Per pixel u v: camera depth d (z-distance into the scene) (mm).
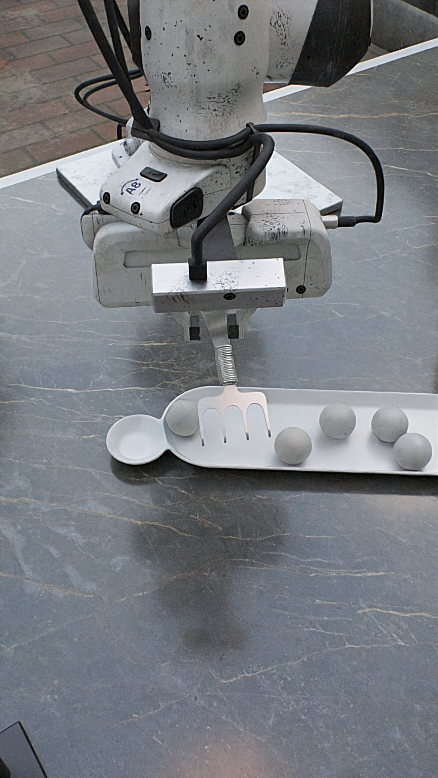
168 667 612
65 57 3025
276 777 557
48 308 908
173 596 655
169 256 591
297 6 527
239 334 654
